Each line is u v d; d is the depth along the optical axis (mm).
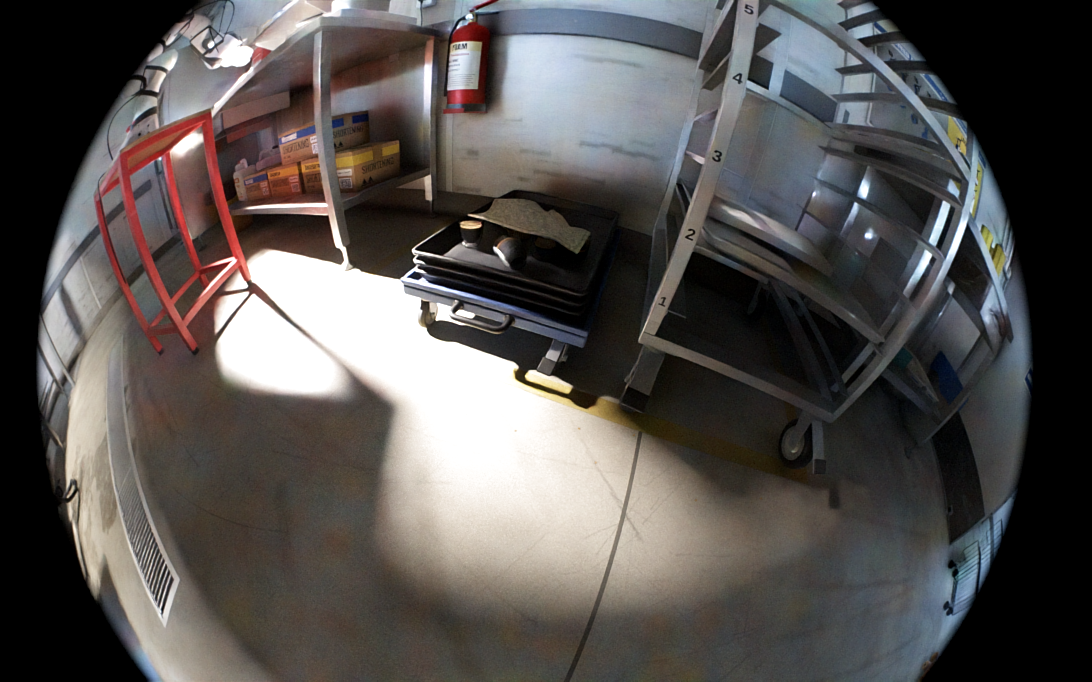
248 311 710
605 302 882
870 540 353
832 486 491
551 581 381
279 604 254
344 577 328
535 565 397
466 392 608
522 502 467
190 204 835
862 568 305
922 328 552
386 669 239
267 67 312
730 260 868
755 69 414
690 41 444
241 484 372
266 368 572
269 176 835
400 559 372
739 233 492
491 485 482
